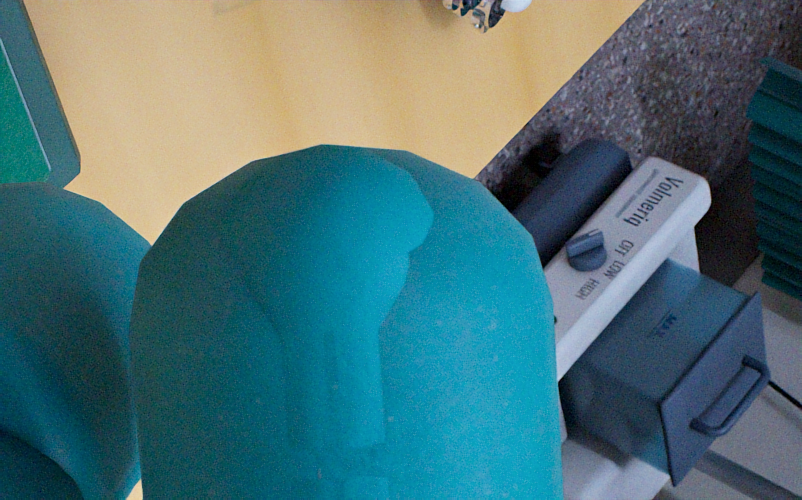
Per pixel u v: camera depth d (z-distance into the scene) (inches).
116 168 9.52
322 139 10.59
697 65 88.80
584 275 75.70
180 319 4.19
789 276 87.45
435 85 11.12
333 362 4.04
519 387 4.23
